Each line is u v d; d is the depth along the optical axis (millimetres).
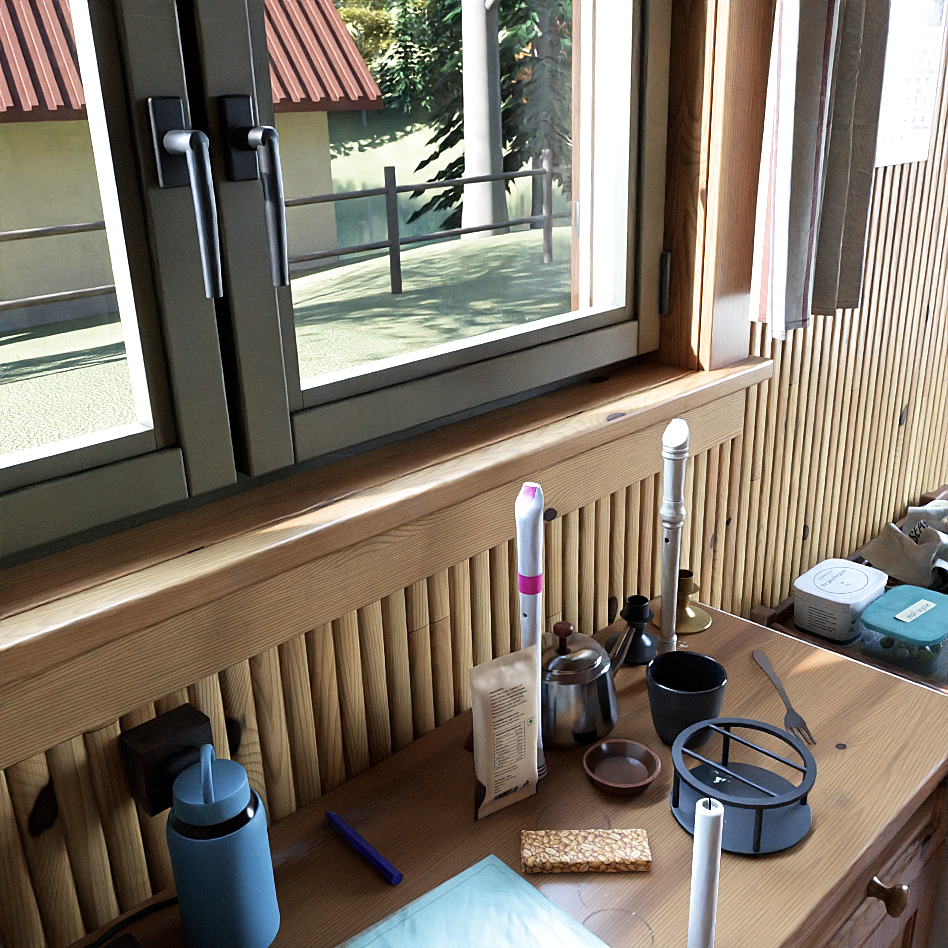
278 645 943
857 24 1166
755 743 1076
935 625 1474
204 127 812
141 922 866
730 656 1243
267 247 871
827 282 1277
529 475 1112
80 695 782
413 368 1038
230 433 890
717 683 1076
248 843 784
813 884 883
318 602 935
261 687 935
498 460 1029
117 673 800
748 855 913
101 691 794
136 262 798
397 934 842
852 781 1012
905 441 1938
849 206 1292
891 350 1785
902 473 1966
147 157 776
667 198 1296
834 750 1060
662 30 1181
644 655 1238
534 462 1064
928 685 1406
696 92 1224
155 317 821
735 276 1318
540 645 983
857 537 1888
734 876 895
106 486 817
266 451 922
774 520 1615
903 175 1650
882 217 1631
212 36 790
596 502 1254
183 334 834
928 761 1038
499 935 837
